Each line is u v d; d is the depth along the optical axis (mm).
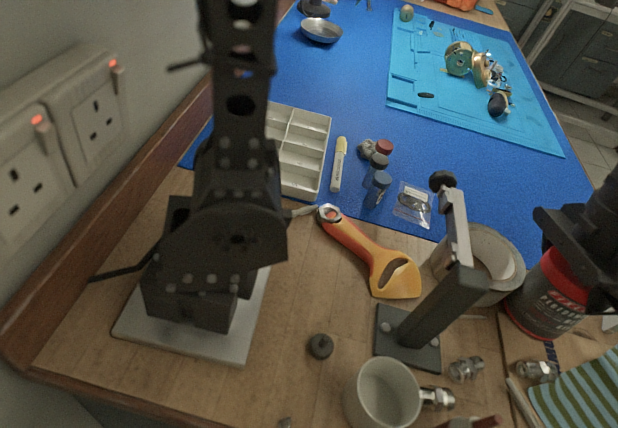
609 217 341
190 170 529
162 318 363
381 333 403
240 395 343
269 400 345
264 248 277
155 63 428
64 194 282
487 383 396
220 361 351
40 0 249
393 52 930
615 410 396
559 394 397
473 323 445
